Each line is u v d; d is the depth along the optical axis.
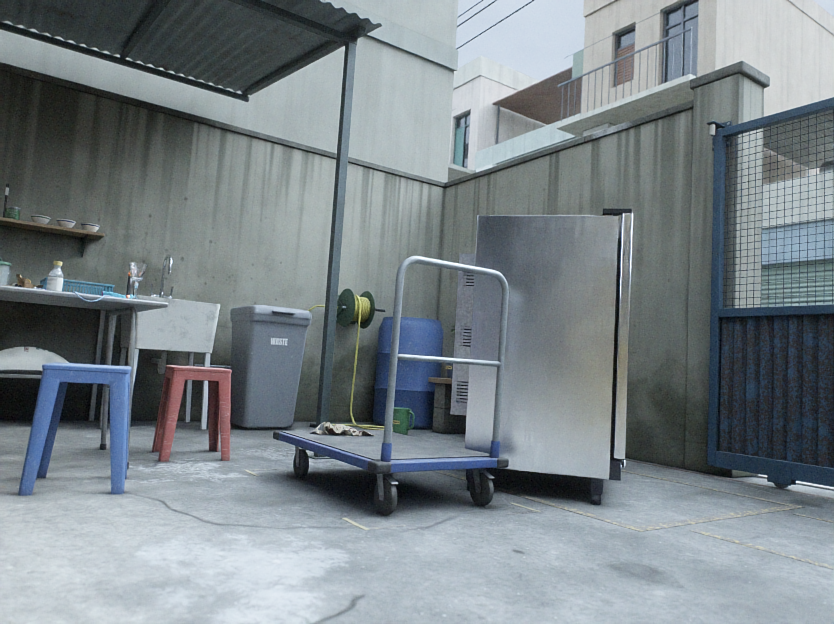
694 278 3.943
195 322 4.271
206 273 4.917
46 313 4.297
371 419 5.700
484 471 2.450
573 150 4.916
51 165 4.348
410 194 6.036
